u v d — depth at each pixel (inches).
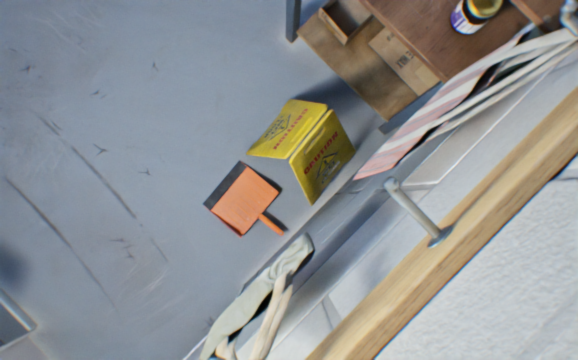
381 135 81.08
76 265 80.53
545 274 11.53
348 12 73.76
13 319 77.34
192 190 80.89
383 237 27.73
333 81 81.43
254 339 34.22
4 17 82.04
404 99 73.36
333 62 73.60
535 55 21.93
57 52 81.80
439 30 45.86
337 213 54.54
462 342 12.02
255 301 28.00
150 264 80.48
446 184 25.75
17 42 81.89
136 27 81.90
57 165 81.13
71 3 82.08
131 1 82.06
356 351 15.28
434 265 15.40
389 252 24.00
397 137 35.92
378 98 73.38
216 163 81.03
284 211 80.70
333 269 31.58
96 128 81.32
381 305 16.21
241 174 80.77
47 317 80.25
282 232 78.28
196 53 81.70
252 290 33.72
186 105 81.40
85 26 81.94
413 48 45.97
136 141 81.22
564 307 10.10
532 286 11.55
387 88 73.43
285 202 80.75
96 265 80.52
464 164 26.11
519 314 11.07
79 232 80.72
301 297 32.68
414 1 45.97
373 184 49.67
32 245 80.68
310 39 73.74
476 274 14.33
